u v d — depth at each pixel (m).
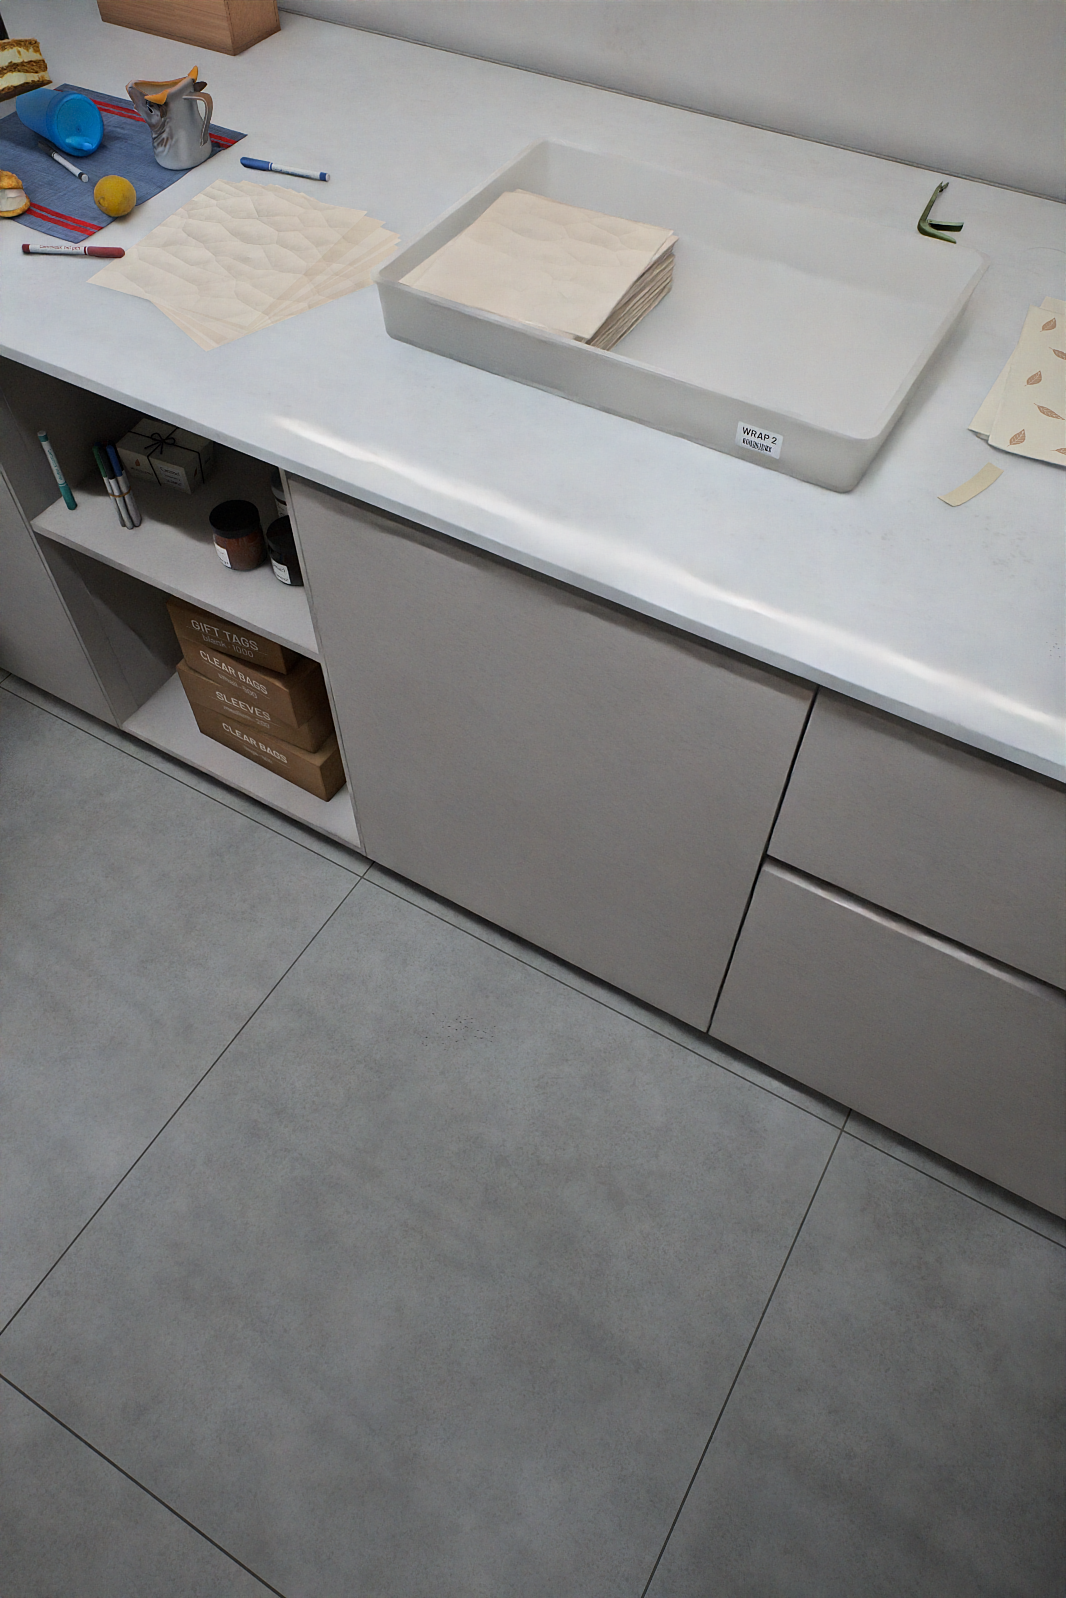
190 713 2.065
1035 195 1.531
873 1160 1.672
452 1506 1.415
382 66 1.790
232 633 1.710
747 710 1.134
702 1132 1.698
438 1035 1.792
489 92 1.732
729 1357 1.515
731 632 1.045
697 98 1.677
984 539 1.120
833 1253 1.594
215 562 1.613
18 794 2.078
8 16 1.915
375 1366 1.509
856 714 1.059
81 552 1.651
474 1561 1.381
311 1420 1.472
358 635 1.413
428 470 1.187
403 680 1.433
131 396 1.269
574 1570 1.375
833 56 1.544
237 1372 1.505
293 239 1.462
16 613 1.929
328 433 1.225
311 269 1.420
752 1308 1.551
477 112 1.691
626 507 1.151
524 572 1.166
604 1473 1.435
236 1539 1.395
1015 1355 1.515
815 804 1.184
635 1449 1.451
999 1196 1.640
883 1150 1.681
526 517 1.142
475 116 1.683
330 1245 1.602
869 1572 1.373
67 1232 1.614
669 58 1.657
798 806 1.201
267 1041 1.787
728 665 1.102
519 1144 1.688
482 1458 1.446
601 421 1.237
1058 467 1.187
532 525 1.134
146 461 1.677
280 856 1.995
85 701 2.054
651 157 1.604
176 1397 1.488
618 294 1.268
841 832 1.195
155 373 1.293
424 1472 1.436
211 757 2.004
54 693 2.107
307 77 1.766
